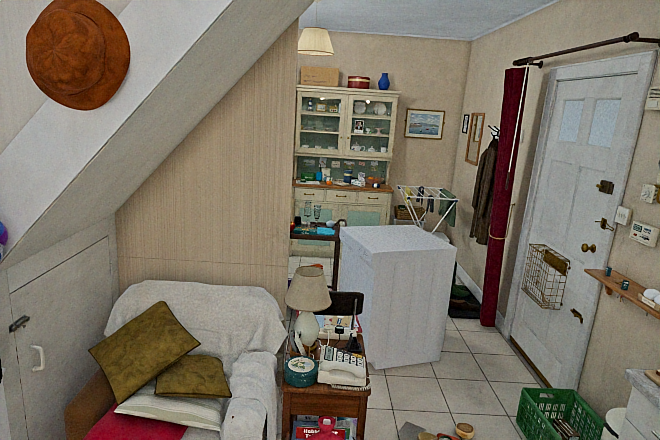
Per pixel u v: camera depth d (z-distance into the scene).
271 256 2.277
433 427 2.569
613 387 2.362
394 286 2.968
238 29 1.413
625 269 2.325
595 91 2.682
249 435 1.672
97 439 1.568
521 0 3.287
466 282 4.716
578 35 2.899
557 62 3.145
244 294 2.058
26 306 1.583
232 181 2.178
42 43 1.095
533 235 3.346
